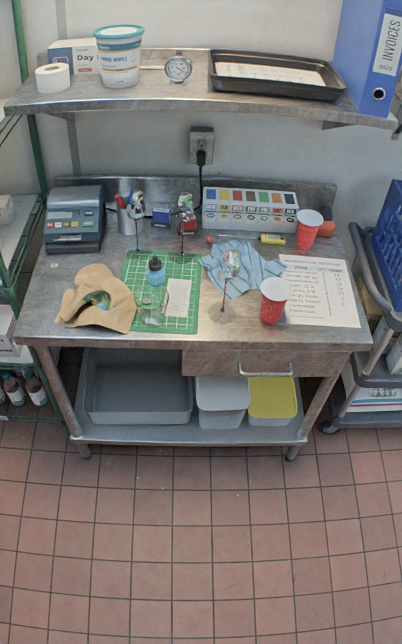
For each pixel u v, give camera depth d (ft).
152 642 4.508
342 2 3.206
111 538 5.337
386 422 5.905
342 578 5.108
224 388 5.305
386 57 2.761
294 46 3.603
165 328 3.782
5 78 3.699
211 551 5.317
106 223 4.637
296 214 4.588
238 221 4.578
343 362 4.070
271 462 6.153
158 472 5.971
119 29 2.956
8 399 6.501
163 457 6.117
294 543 5.419
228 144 4.463
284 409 5.492
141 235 4.537
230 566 5.200
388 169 4.663
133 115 4.166
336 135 4.359
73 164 4.570
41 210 5.026
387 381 5.066
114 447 6.160
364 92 3.014
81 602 4.756
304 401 6.810
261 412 5.450
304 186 4.768
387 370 5.250
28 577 4.876
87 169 4.635
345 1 3.085
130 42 2.887
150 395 5.862
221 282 4.166
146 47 3.602
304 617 4.777
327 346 3.845
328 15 3.325
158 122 4.242
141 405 5.759
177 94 3.131
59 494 5.651
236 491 5.860
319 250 4.554
